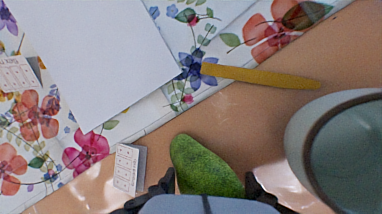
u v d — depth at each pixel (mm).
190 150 212
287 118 211
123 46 250
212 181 188
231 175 196
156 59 239
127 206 155
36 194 301
